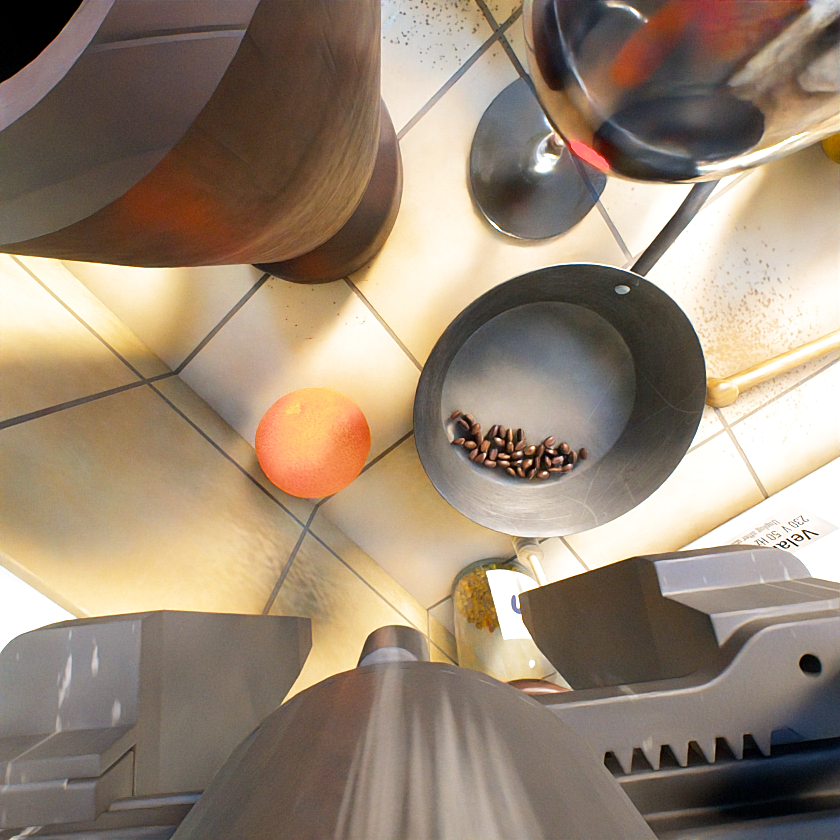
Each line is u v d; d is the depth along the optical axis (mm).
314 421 195
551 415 253
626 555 296
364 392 252
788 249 214
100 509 154
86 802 51
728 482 270
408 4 180
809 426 253
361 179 120
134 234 58
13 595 120
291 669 111
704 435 258
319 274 198
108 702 61
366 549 301
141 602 144
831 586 58
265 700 96
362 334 238
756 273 220
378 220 186
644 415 241
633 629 72
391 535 295
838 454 260
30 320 183
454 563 304
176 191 52
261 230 82
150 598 148
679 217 167
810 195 204
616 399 248
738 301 225
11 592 120
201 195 57
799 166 200
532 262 220
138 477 178
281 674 105
